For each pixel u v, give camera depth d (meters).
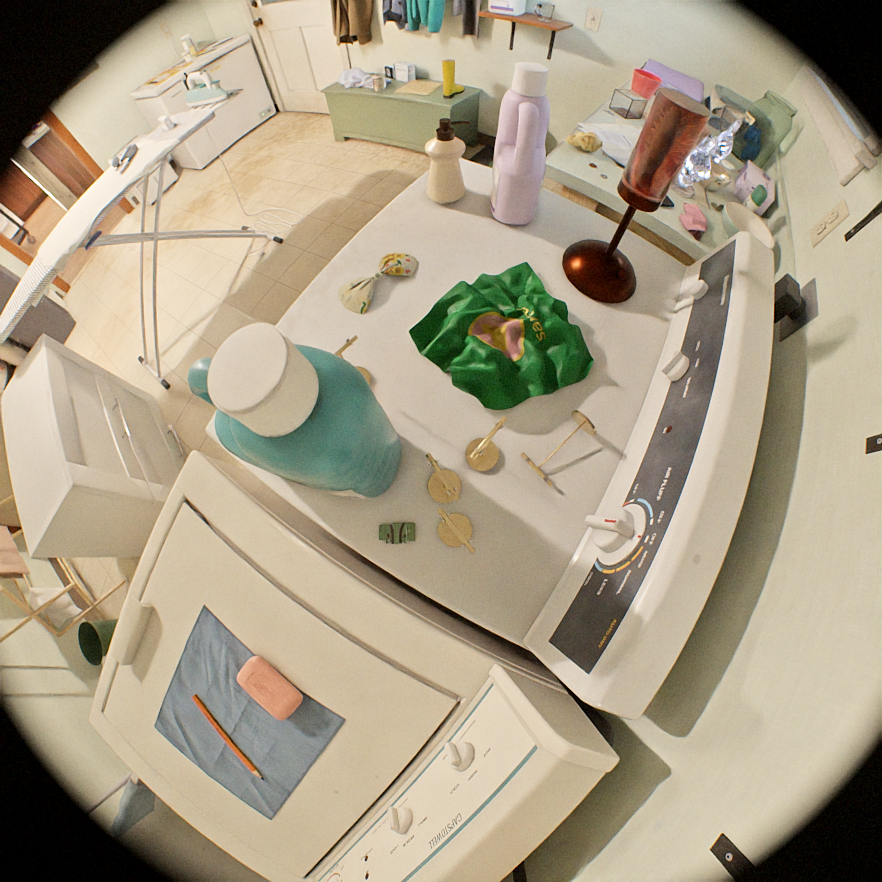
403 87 1.448
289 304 1.575
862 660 0.144
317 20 1.205
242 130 1.969
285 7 1.121
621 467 0.466
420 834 0.257
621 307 0.536
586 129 0.677
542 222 0.578
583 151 0.651
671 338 0.511
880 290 0.248
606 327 0.526
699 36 0.663
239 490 0.470
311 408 0.243
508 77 1.326
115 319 1.605
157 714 0.361
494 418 0.489
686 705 0.321
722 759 0.212
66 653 0.829
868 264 0.274
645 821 0.225
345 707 0.390
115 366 1.520
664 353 0.510
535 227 0.574
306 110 2.072
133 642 0.378
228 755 0.353
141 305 1.274
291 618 0.420
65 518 0.627
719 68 0.734
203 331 1.552
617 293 0.519
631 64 0.945
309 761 0.362
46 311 1.331
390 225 0.573
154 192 1.798
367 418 0.290
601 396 0.498
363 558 0.598
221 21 1.233
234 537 0.447
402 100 1.446
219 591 0.424
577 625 0.351
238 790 0.335
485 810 0.234
